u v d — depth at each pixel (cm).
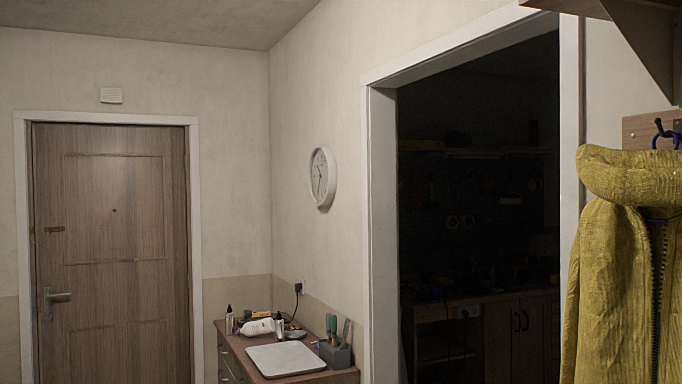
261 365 219.6
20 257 280.7
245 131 332.5
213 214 324.9
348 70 217.9
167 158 312.8
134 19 268.1
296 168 287.1
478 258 413.0
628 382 90.5
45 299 286.8
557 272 419.2
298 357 229.1
